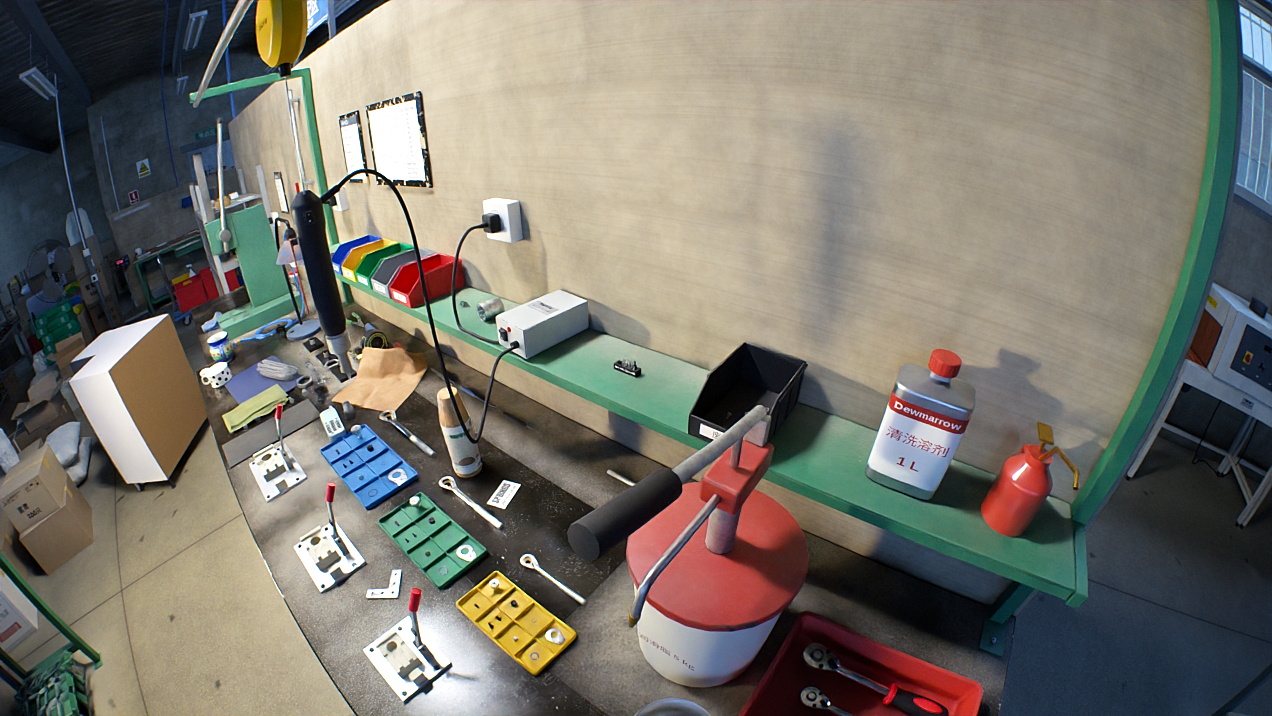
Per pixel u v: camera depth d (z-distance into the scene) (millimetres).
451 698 550
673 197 702
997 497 446
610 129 716
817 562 741
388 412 1142
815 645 570
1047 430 414
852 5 415
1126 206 302
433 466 989
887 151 477
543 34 703
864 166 504
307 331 1571
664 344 844
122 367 1603
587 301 905
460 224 1093
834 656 551
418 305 1085
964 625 575
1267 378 779
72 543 1314
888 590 668
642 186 728
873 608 644
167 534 1628
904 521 487
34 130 3375
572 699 559
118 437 1643
